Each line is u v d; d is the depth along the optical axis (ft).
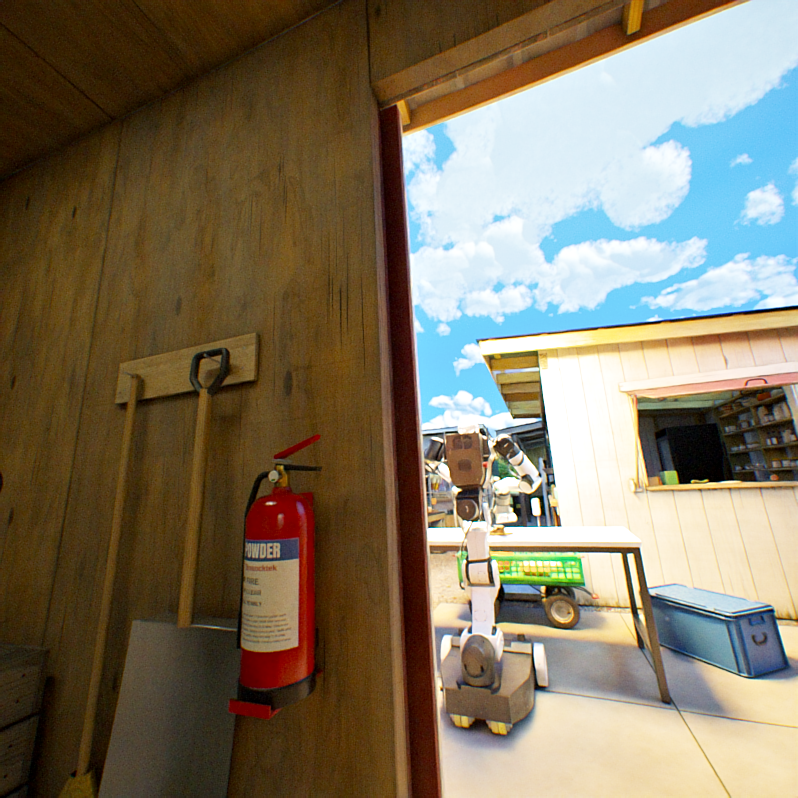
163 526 3.559
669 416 23.639
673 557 10.756
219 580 3.217
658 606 8.525
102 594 3.656
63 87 4.939
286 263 3.676
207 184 4.366
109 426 4.119
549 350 13.130
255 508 2.605
